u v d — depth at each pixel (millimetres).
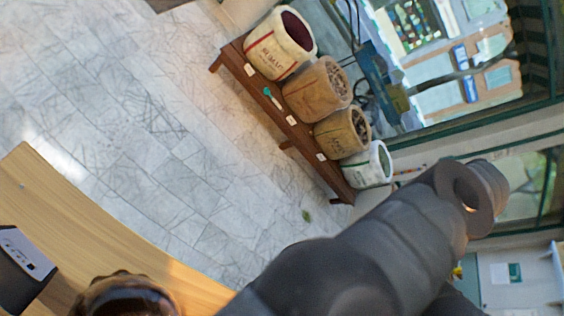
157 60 1173
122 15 1044
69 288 208
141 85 1072
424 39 9823
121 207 870
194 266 1043
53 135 713
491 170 53
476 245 2617
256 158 1573
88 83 862
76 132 790
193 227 1103
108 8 982
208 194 1223
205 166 1256
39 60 693
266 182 1584
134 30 1090
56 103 739
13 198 185
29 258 153
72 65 811
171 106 1183
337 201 2053
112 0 1004
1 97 558
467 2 7539
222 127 1420
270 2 1427
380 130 4134
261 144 1648
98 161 841
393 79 7369
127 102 998
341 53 3677
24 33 638
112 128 918
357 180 1836
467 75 3800
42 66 703
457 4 7808
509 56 3154
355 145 1533
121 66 1003
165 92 1173
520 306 1798
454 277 2386
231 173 1381
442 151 1785
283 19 1219
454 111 11443
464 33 8527
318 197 2014
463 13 7948
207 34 1515
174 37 1294
